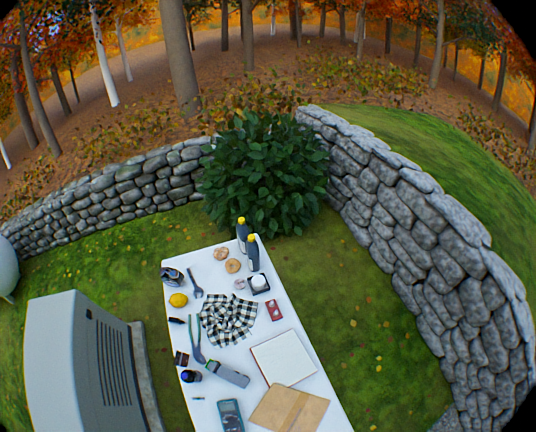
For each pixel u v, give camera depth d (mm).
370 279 1705
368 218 1797
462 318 809
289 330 776
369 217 1783
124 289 1719
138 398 921
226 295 945
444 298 998
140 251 2058
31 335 558
